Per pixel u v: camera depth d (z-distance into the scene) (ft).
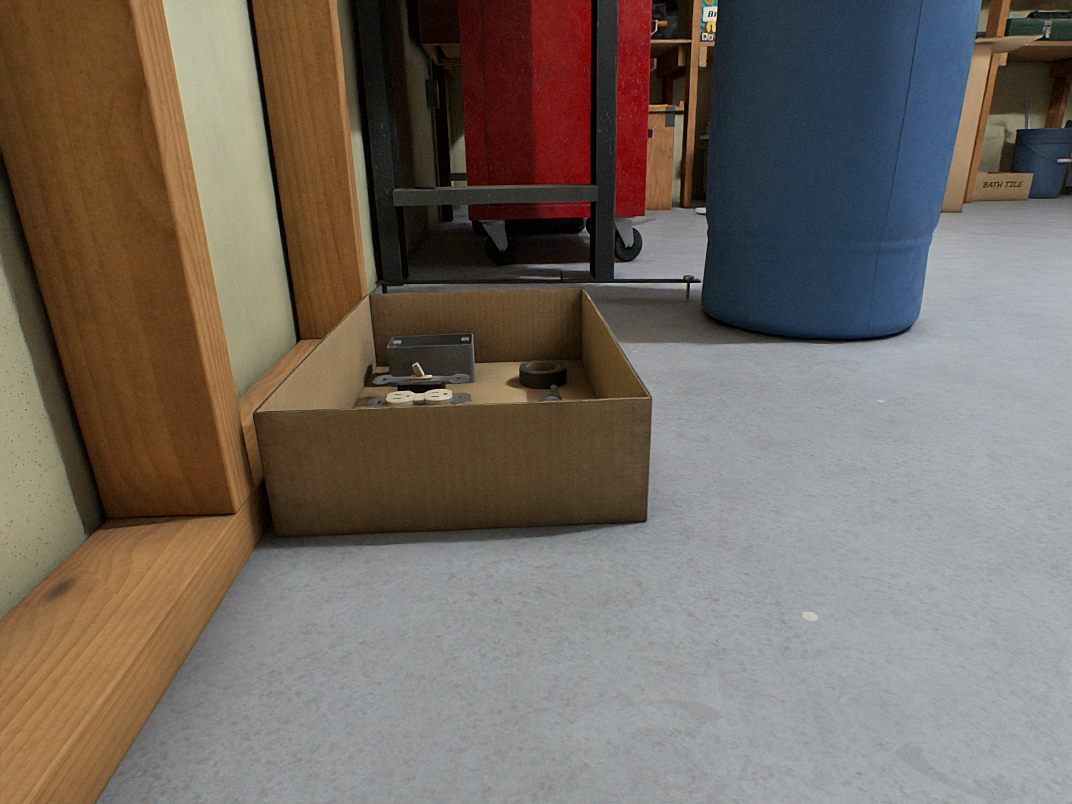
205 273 1.352
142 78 1.146
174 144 1.237
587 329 2.644
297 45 2.481
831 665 1.163
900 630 1.243
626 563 1.475
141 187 1.210
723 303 3.385
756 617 1.291
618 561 1.483
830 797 0.921
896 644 1.208
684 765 0.979
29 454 1.250
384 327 2.810
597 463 1.572
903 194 2.873
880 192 2.851
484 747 1.018
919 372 2.687
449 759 0.998
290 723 1.067
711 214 3.393
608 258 4.752
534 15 4.734
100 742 0.948
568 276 4.966
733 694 1.107
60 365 1.348
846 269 2.995
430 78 8.947
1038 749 0.984
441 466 1.553
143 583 1.225
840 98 2.736
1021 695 1.084
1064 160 11.674
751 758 0.987
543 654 1.210
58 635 1.090
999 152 12.916
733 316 3.336
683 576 1.424
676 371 2.762
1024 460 1.907
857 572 1.420
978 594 1.336
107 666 1.020
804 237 2.994
